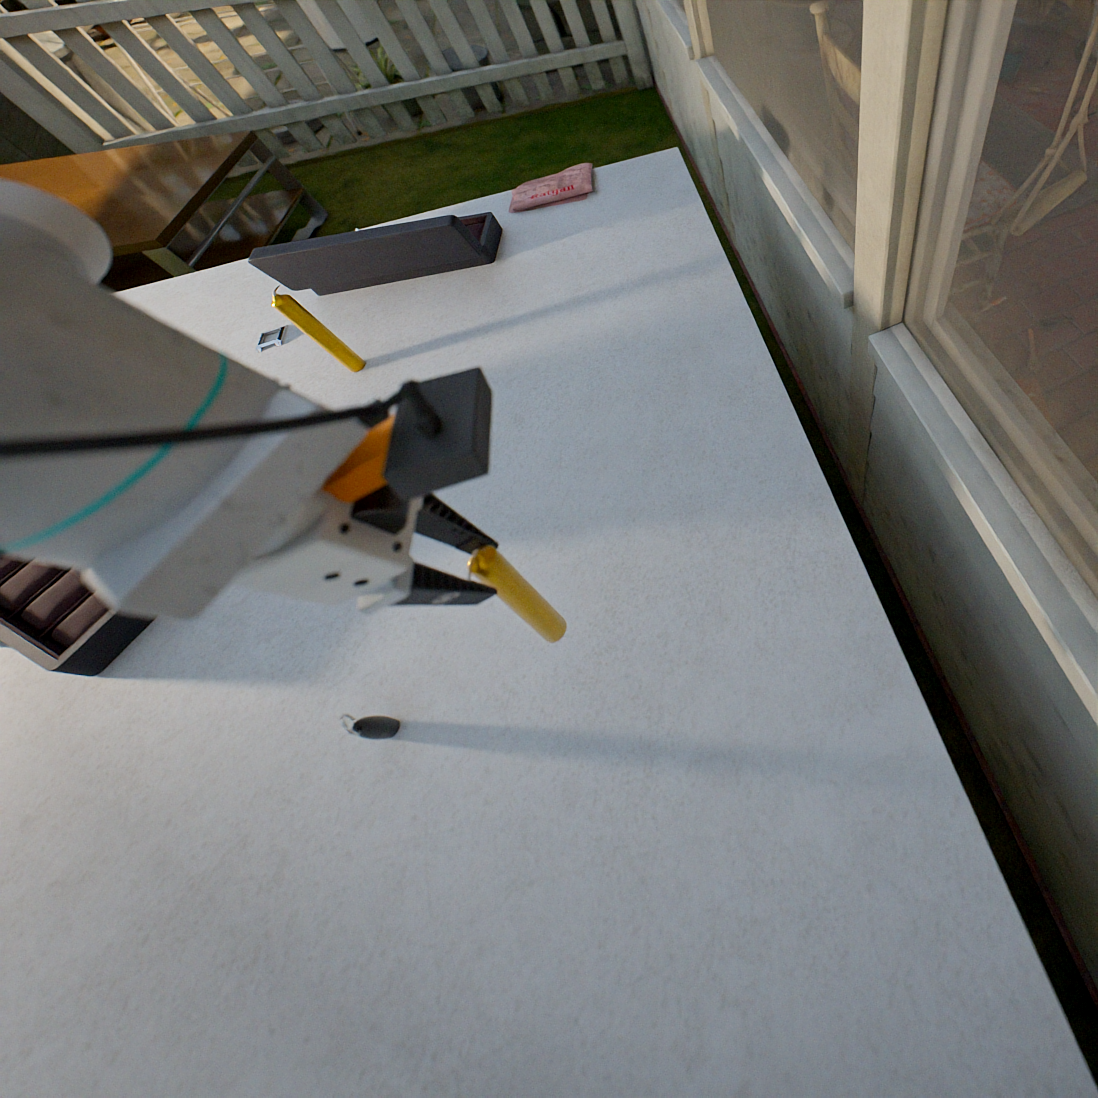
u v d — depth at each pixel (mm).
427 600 389
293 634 611
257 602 633
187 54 2163
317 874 483
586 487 724
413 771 530
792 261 1298
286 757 538
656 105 2927
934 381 793
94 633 575
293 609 628
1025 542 639
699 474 735
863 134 679
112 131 2209
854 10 690
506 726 553
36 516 219
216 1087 408
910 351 831
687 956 450
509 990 438
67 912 469
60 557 235
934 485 847
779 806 511
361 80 3148
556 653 596
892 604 1278
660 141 2679
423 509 415
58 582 616
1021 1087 405
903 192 666
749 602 629
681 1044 420
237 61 2242
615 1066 413
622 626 613
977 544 762
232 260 1895
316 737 549
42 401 212
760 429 781
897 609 1271
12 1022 430
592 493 718
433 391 346
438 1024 427
